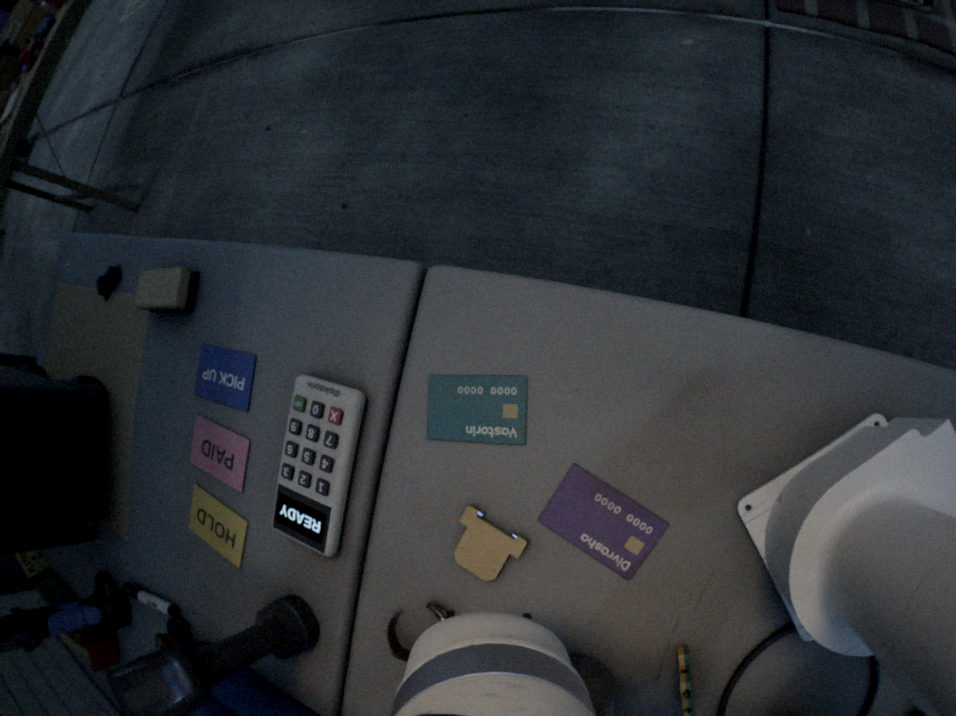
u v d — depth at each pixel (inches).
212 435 18.97
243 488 18.27
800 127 37.26
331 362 17.04
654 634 12.73
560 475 14.05
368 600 15.95
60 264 27.04
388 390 16.31
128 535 21.46
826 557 8.74
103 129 82.24
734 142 39.43
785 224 37.65
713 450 12.65
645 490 13.20
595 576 13.47
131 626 21.43
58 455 17.86
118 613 20.45
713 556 12.39
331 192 54.31
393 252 50.57
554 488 14.08
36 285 88.69
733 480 12.39
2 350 97.94
